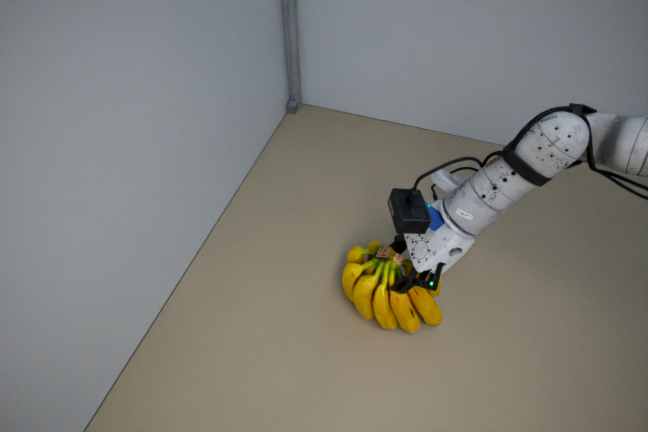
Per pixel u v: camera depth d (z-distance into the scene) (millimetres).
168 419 691
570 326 798
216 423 687
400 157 1106
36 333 532
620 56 872
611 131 487
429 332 790
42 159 476
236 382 730
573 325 799
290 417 693
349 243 924
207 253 906
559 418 692
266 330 792
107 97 547
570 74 934
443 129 1163
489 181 549
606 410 700
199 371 742
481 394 717
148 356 759
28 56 430
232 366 748
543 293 843
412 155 1111
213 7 729
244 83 919
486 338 782
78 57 488
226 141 906
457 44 966
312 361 754
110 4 513
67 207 529
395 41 1011
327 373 740
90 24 493
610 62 887
